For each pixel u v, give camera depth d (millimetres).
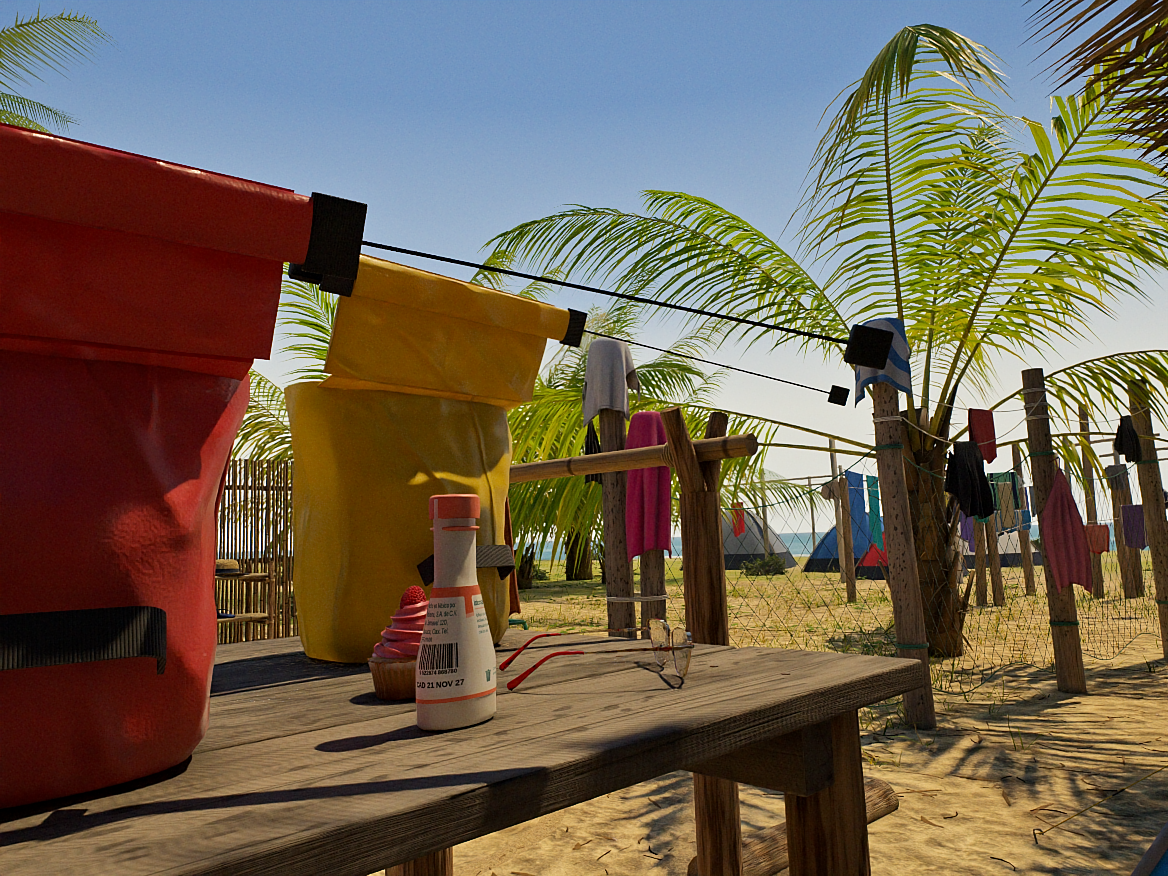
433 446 847
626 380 4064
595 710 545
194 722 422
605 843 2415
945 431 5861
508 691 628
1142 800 2623
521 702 580
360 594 787
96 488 389
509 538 1655
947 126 4529
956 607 5688
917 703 3681
